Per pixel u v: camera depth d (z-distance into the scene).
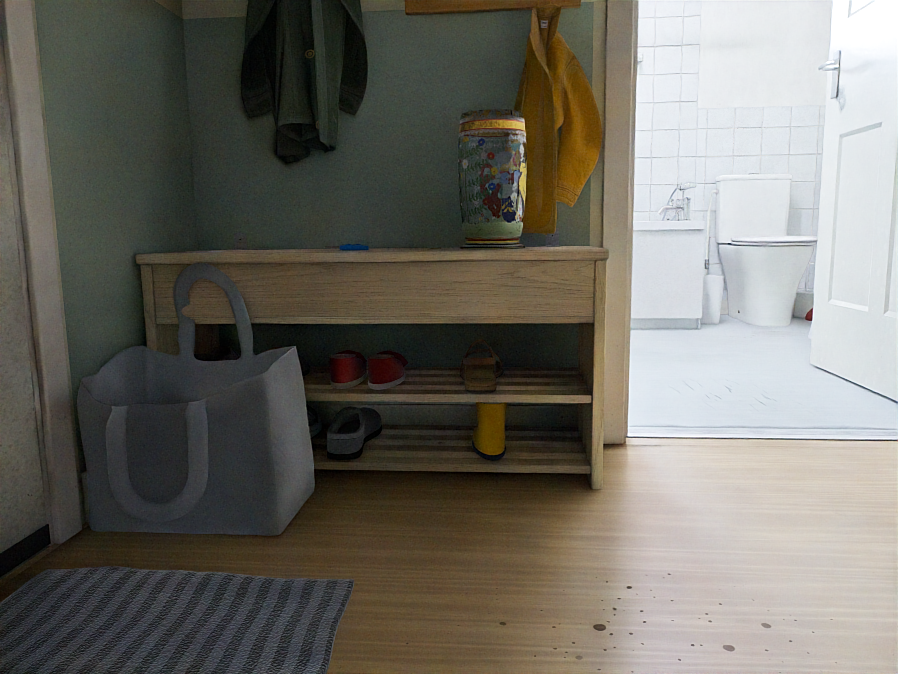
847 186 2.260
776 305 3.547
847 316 2.248
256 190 1.622
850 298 2.240
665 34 3.920
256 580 0.982
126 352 1.283
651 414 1.887
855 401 1.999
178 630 0.867
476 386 1.340
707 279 3.652
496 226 1.336
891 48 1.988
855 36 2.195
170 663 0.799
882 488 1.327
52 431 1.108
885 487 1.332
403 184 1.591
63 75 1.157
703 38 3.913
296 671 0.777
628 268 1.576
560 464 1.352
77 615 0.905
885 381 2.020
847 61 2.248
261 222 1.632
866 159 2.139
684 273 3.445
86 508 1.210
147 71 1.424
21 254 1.058
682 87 3.954
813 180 3.968
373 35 1.547
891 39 1.988
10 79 1.023
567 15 1.506
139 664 0.799
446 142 1.568
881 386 2.042
